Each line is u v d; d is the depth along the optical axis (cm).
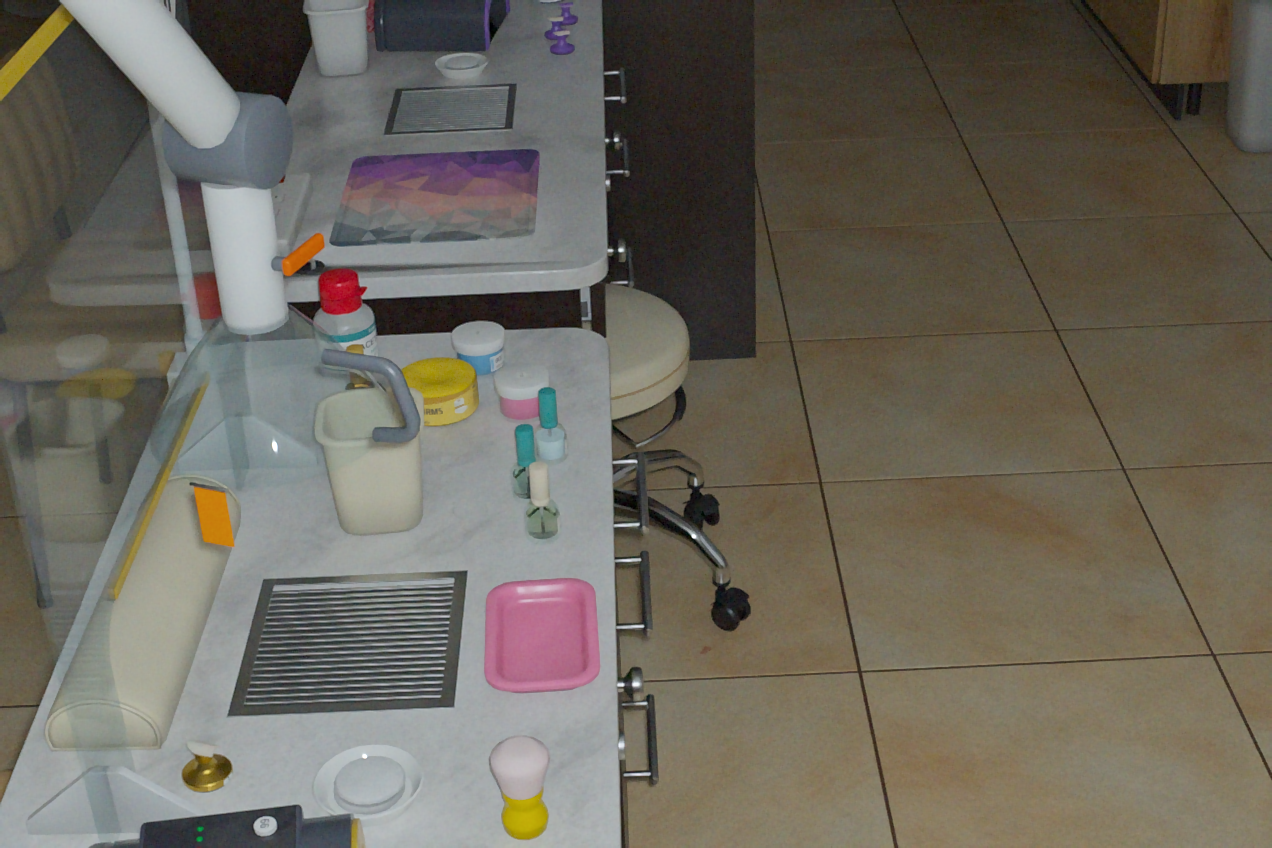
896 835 240.3
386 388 171.2
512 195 238.0
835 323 369.5
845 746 256.2
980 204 419.0
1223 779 246.9
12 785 140.3
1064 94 480.1
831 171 439.3
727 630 279.8
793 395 344.3
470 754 141.8
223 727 145.7
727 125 333.4
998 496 311.1
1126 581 288.0
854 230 408.8
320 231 230.9
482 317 222.2
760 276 389.9
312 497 175.6
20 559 305.1
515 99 270.3
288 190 235.5
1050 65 500.3
